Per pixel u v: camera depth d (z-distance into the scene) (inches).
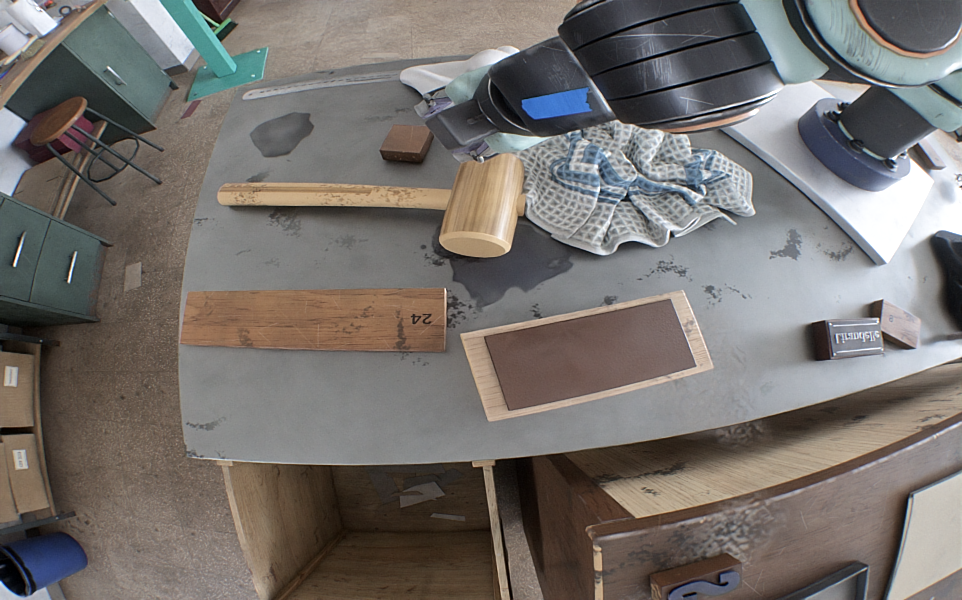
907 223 13.62
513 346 11.06
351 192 13.63
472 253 13.57
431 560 30.87
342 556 31.52
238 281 14.08
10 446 34.58
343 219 14.71
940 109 7.98
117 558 37.89
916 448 7.64
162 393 46.98
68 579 35.12
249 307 13.04
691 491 10.06
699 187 13.58
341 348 12.55
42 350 49.13
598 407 12.43
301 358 13.15
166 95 65.28
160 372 47.92
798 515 7.44
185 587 37.05
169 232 54.81
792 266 13.74
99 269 52.41
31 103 42.39
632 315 11.23
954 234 14.09
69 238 44.39
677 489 10.53
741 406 12.18
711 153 14.09
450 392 12.72
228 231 14.77
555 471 15.87
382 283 13.89
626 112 3.50
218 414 12.55
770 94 2.67
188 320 12.95
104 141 61.57
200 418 12.50
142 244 54.40
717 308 13.31
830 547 6.94
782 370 12.49
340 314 12.89
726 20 2.24
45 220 39.40
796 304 13.25
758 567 7.01
